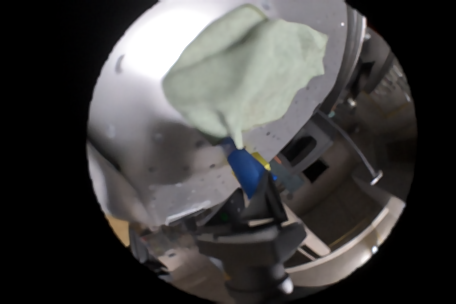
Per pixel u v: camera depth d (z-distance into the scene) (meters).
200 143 0.114
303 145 1.194
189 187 0.162
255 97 0.096
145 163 0.063
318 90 0.261
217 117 0.091
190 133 0.088
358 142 1.609
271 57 0.050
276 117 0.191
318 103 0.399
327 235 1.099
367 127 1.010
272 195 0.104
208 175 0.180
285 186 3.055
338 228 1.019
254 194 0.083
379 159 0.744
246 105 0.108
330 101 0.667
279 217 0.082
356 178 0.951
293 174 0.951
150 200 0.094
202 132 0.092
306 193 3.023
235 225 0.054
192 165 0.124
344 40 0.111
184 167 0.123
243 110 0.112
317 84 0.218
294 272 0.564
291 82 0.098
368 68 0.212
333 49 0.126
